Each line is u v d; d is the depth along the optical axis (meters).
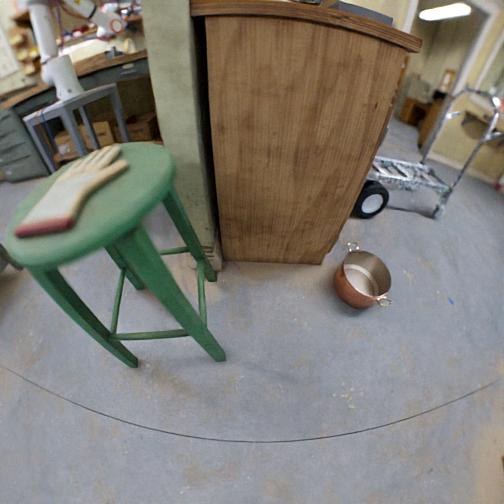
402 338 0.692
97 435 0.433
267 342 0.705
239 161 0.546
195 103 0.399
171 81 0.345
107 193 0.237
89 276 0.841
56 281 0.269
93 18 0.478
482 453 0.322
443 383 0.542
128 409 0.514
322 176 0.568
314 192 0.617
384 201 1.047
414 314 0.759
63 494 0.273
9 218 1.147
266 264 0.927
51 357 0.572
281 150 0.513
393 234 1.094
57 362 0.565
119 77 0.916
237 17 0.257
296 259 0.905
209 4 0.228
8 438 0.323
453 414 0.451
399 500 0.303
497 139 1.662
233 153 0.526
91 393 0.523
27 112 1.087
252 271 0.901
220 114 0.438
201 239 0.775
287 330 0.735
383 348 0.673
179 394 0.572
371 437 0.465
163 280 0.299
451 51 2.303
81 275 0.841
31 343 0.586
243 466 0.432
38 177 1.596
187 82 0.350
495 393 0.453
